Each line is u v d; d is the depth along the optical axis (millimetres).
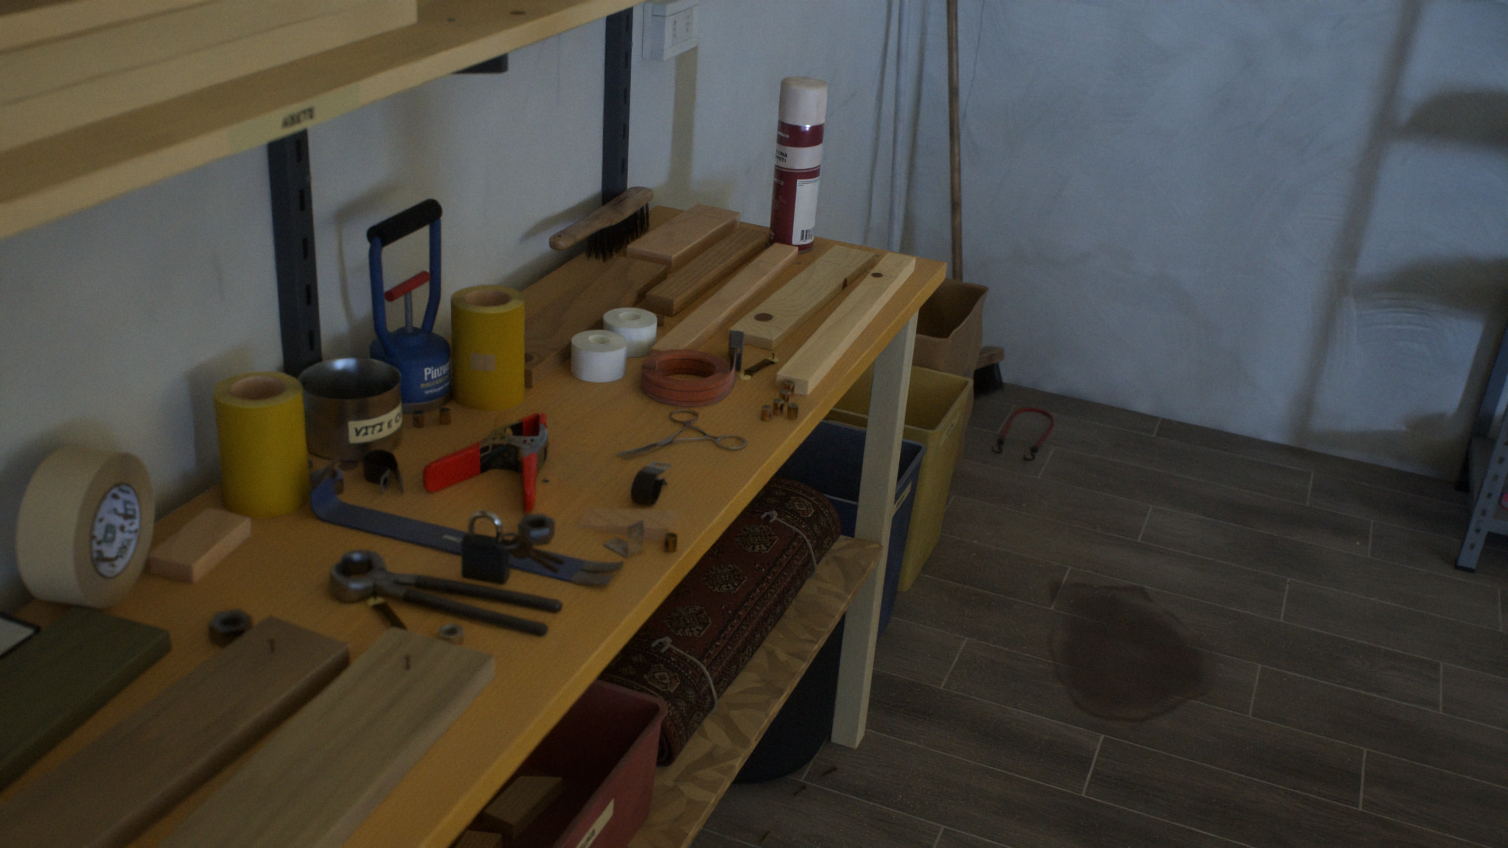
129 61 1036
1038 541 3171
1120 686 2731
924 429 2784
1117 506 3326
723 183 2627
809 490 2285
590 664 1273
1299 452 3620
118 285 1342
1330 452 3619
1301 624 2951
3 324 1232
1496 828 2450
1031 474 3434
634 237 2161
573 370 1757
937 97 3646
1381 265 3404
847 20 3045
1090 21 3438
